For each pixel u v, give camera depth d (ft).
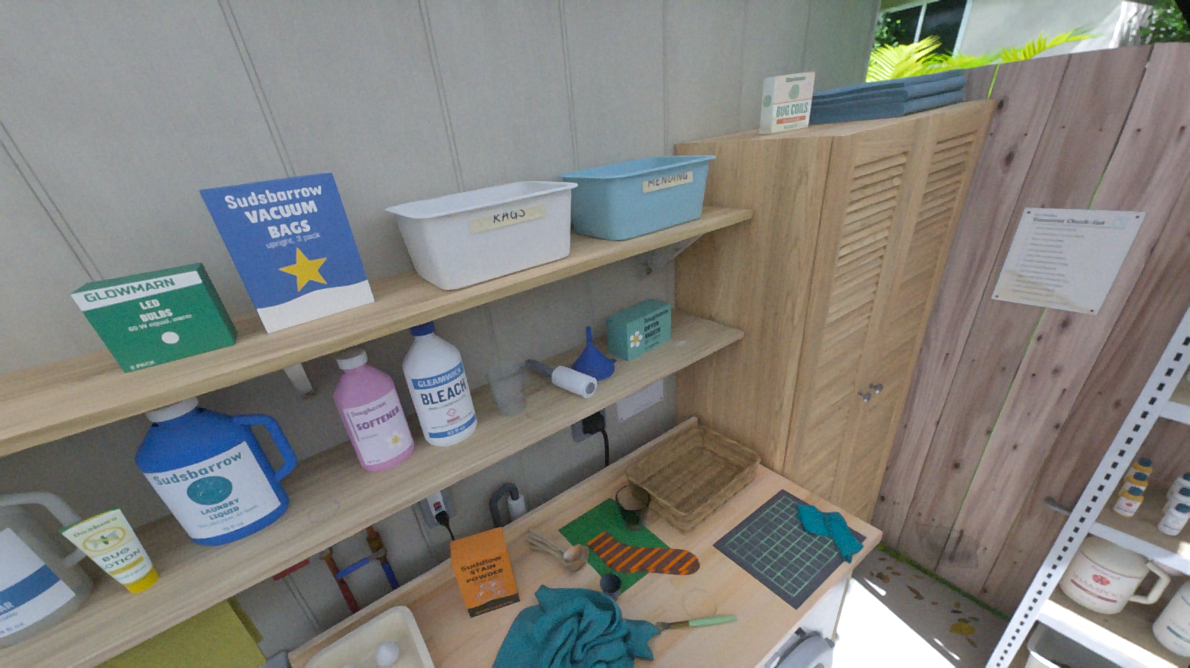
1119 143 3.777
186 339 2.136
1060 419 4.671
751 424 4.551
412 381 2.859
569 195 2.797
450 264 2.526
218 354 2.153
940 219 4.415
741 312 4.165
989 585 5.802
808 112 3.842
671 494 4.324
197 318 2.129
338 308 2.496
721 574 3.546
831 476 5.128
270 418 2.501
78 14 2.007
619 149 3.797
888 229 3.885
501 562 3.292
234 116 2.381
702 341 4.056
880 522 6.688
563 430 4.524
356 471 2.974
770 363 4.103
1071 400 4.554
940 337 5.233
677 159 3.642
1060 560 4.135
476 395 3.669
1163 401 3.302
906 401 5.781
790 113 3.771
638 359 3.896
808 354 3.775
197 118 2.308
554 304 3.949
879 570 6.513
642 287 4.486
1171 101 3.495
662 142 4.029
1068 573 4.458
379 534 3.596
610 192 3.024
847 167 3.161
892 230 3.889
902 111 3.678
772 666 3.357
